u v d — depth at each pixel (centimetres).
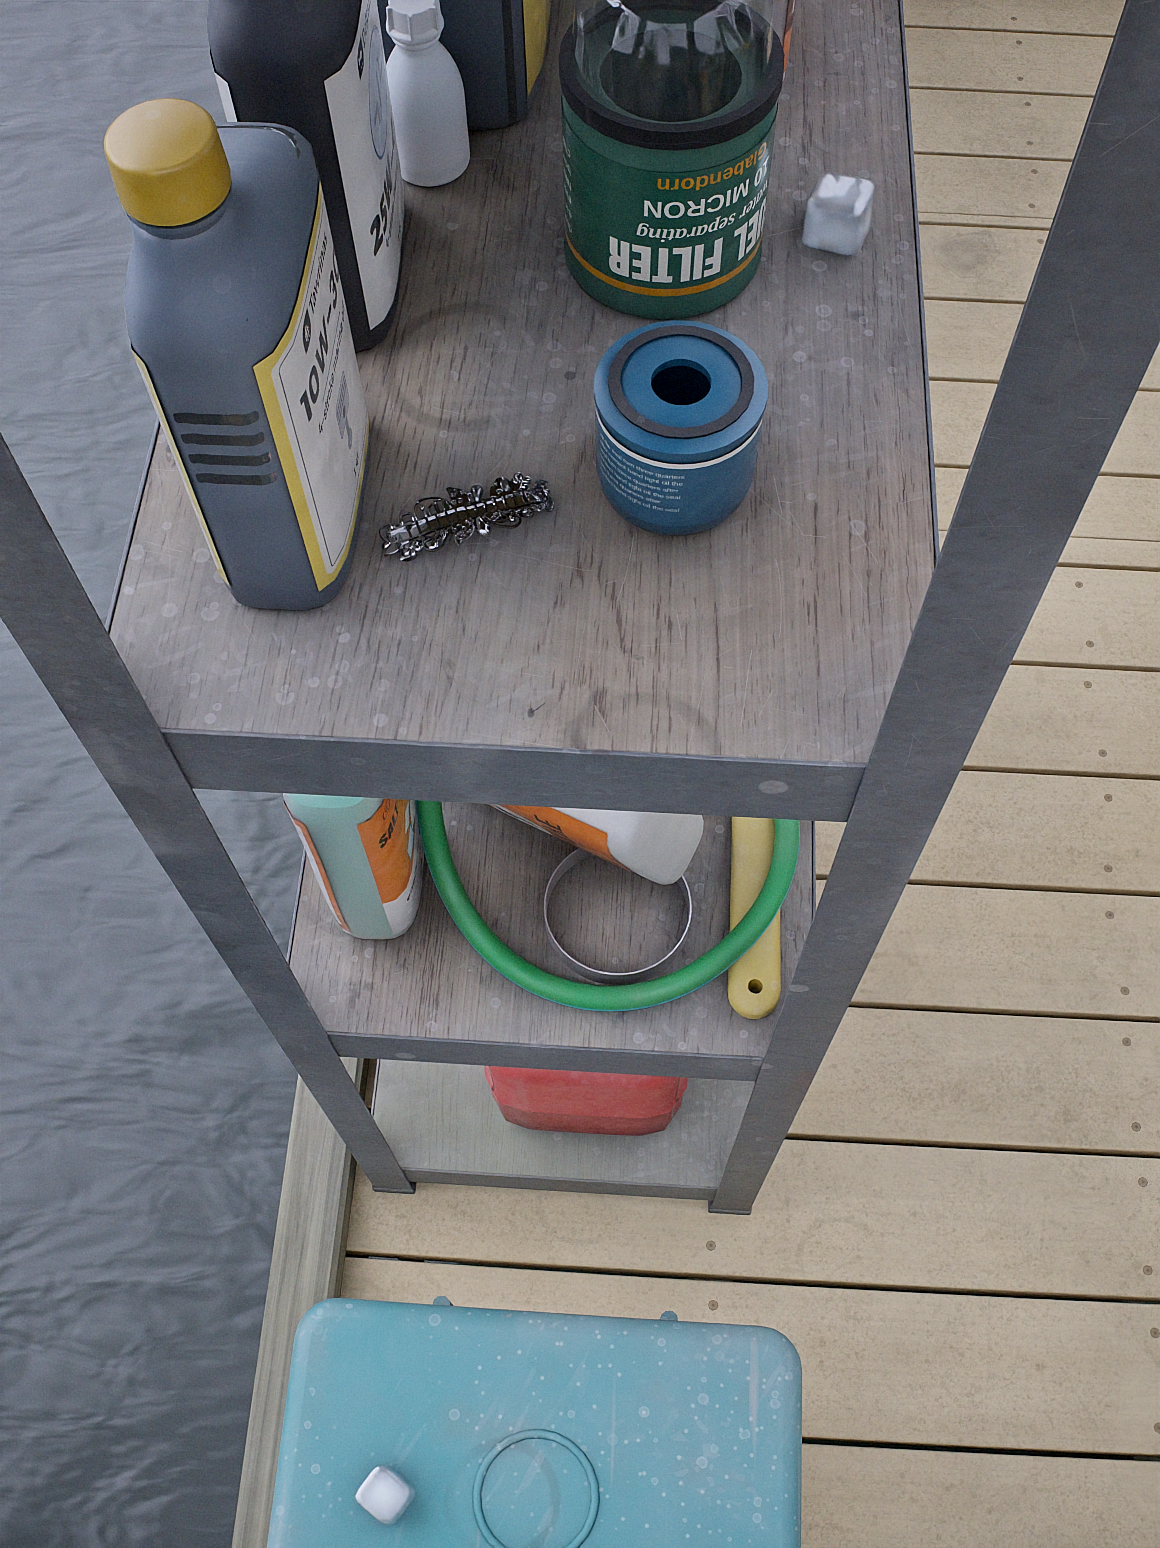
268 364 49.2
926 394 66.6
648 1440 95.6
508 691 60.2
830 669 60.4
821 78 76.3
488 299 69.7
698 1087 135.0
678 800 61.9
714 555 62.9
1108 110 30.7
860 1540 126.0
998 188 198.1
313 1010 91.1
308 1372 97.8
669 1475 94.7
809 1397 131.3
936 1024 146.5
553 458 65.4
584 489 64.6
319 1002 96.8
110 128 43.7
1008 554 44.9
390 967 97.8
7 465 44.2
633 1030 95.6
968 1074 144.2
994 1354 132.6
